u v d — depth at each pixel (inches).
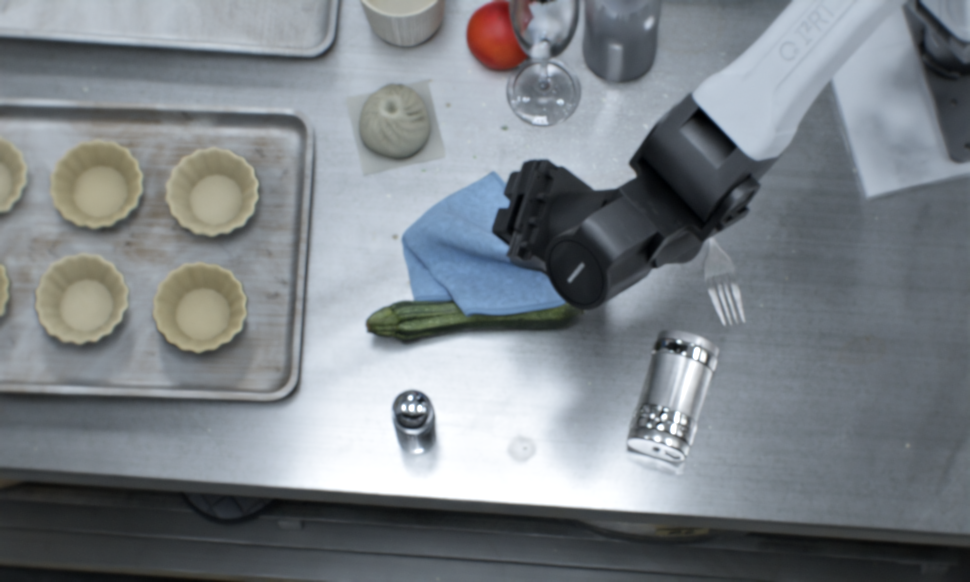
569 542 98.38
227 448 76.02
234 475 75.78
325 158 78.75
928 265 77.69
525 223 69.70
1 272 76.56
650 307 77.31
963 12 71.18
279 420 76.28
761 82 64.37
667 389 74.49
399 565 98.14
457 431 76.17
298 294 76.62
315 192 78.42
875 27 64.44
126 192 78.09
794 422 76.24
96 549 98.34
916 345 76.94
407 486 75.67
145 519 98.67
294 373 75.89
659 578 97.98
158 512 98.76
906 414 76.31
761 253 77.82
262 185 78.34
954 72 78.31
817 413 76.32
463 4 80.27
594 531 96.05
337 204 78.30
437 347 76.95
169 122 78.84
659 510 75.45
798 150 78.81
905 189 78.03
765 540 96.79
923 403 76.41
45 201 78.19
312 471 75.81
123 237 77.84
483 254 75.51
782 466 75.84
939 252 77.82
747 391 76.52
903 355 76.85
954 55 77.15
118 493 97.37
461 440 76.09
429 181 78.52
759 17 80.13
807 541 96.78
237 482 75.72
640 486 75.66
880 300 77.37
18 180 77.69
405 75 79.56
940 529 75.27
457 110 79.21
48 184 78.35
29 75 79.58
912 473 75.77
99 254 77.68
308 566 98.13
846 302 77.35
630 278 66.45
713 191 65.39
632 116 79.15
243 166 77.50
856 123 78.60
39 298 76.20
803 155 78.76
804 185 78.47
